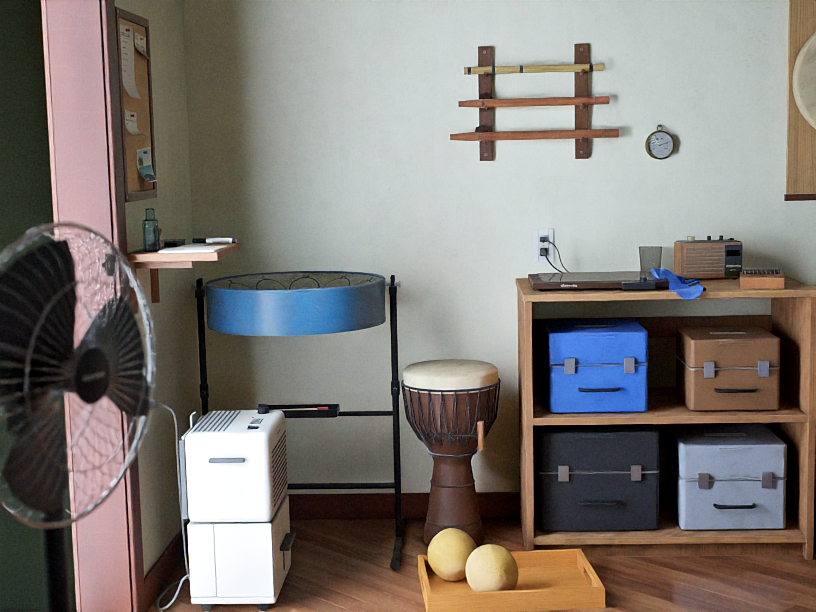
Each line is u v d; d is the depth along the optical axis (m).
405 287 4.297
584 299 3.784
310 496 4.392
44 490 1.694
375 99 4.220
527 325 3.812
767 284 3.795
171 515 3.922
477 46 4.183
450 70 4.197
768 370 3.842
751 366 3.859
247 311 3.763
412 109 4.219
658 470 3.912
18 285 1.628
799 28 4.112
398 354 4.328
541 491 3.935
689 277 4.064
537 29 4.167
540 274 4.079
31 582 3.567
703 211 4.219
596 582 3.545
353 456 4.382
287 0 4.192
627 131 4.197
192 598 3.517
